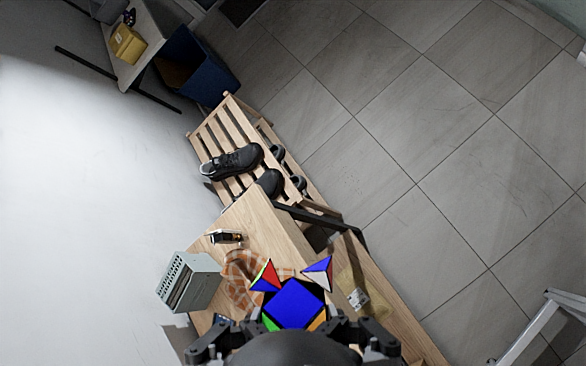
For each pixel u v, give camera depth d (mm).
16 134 654
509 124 1201
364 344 227
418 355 1016
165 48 1880
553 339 967
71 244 606
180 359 629
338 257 1228
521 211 1120
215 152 1365
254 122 1812
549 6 1079
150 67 1763
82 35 1305
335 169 1521
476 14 1350
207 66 1660
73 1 1477
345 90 1588
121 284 647
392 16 1554
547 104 1140
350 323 238
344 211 1457
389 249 1328
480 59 1305
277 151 1532
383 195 1390
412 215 1315
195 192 1205
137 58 1237
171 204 1022
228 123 1367
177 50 1935
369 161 1452
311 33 1771
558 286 1001
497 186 1181
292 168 1488
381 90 1498
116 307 596
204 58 2085
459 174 1260
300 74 1739
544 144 1122
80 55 1171
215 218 1189
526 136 1161
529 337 907
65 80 972
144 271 730
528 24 1229
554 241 1041
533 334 903
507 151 1187
